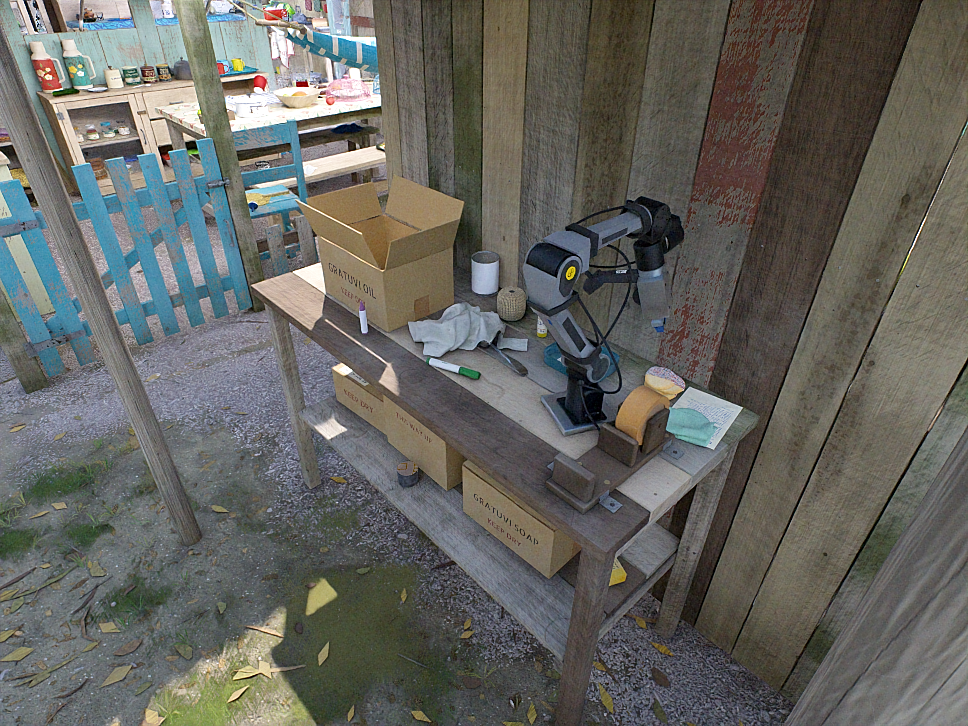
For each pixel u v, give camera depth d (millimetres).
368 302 1636
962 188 937
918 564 205
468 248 1890
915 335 1065
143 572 1991
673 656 1771
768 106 1096
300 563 2025
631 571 1560
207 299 3499
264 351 3059
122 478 2337
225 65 5178
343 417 2054
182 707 1643
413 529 2145
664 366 1505
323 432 1991
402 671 1728
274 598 1916
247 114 3792
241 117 3823
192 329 3230
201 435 2542
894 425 1152
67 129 4546
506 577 1543
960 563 189
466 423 1318
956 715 205
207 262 3068
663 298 1247
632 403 1183
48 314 3347
